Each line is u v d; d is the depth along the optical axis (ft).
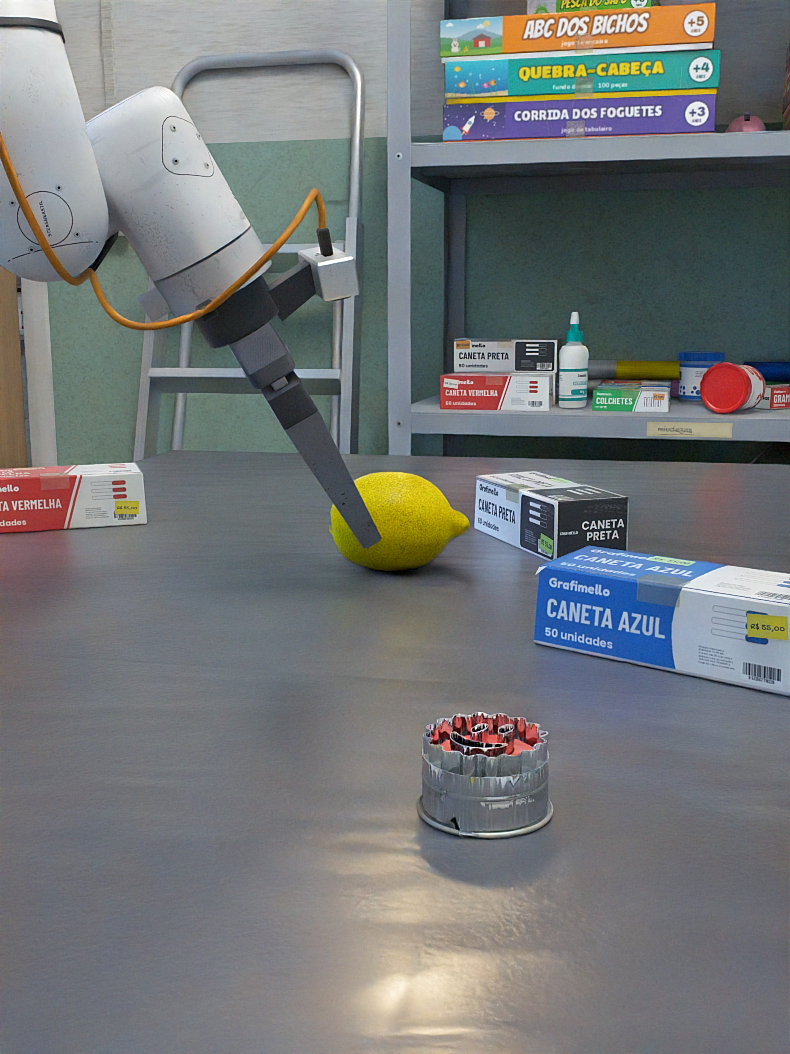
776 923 1.210
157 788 1.553
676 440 6.446
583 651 2.138
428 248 6.575
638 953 1.155
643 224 6.284
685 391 5.706
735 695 1.914
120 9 6.741
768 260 6.171
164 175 2.355
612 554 2.251
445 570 2.820
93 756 1.663
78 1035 1.028
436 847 1.381
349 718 1.813
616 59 4.996
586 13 4.986
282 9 6.526
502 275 6.506
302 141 6.632
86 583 2.699
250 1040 1.020
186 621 2.372
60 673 2.039
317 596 2.572
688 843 1.390
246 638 2.250
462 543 3.138
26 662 2.103
